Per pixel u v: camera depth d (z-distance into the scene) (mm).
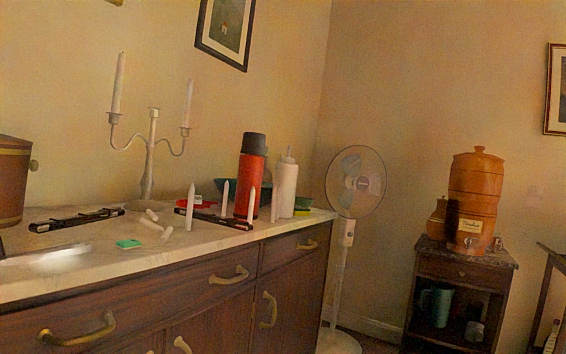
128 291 496
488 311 1605
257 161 914
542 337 1527
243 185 913
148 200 896
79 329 424
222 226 801
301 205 1289
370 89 2032
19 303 347
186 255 585
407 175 1914
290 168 1011
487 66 1700
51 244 484
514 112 1633
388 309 1951
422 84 1877
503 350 1622
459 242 1397
